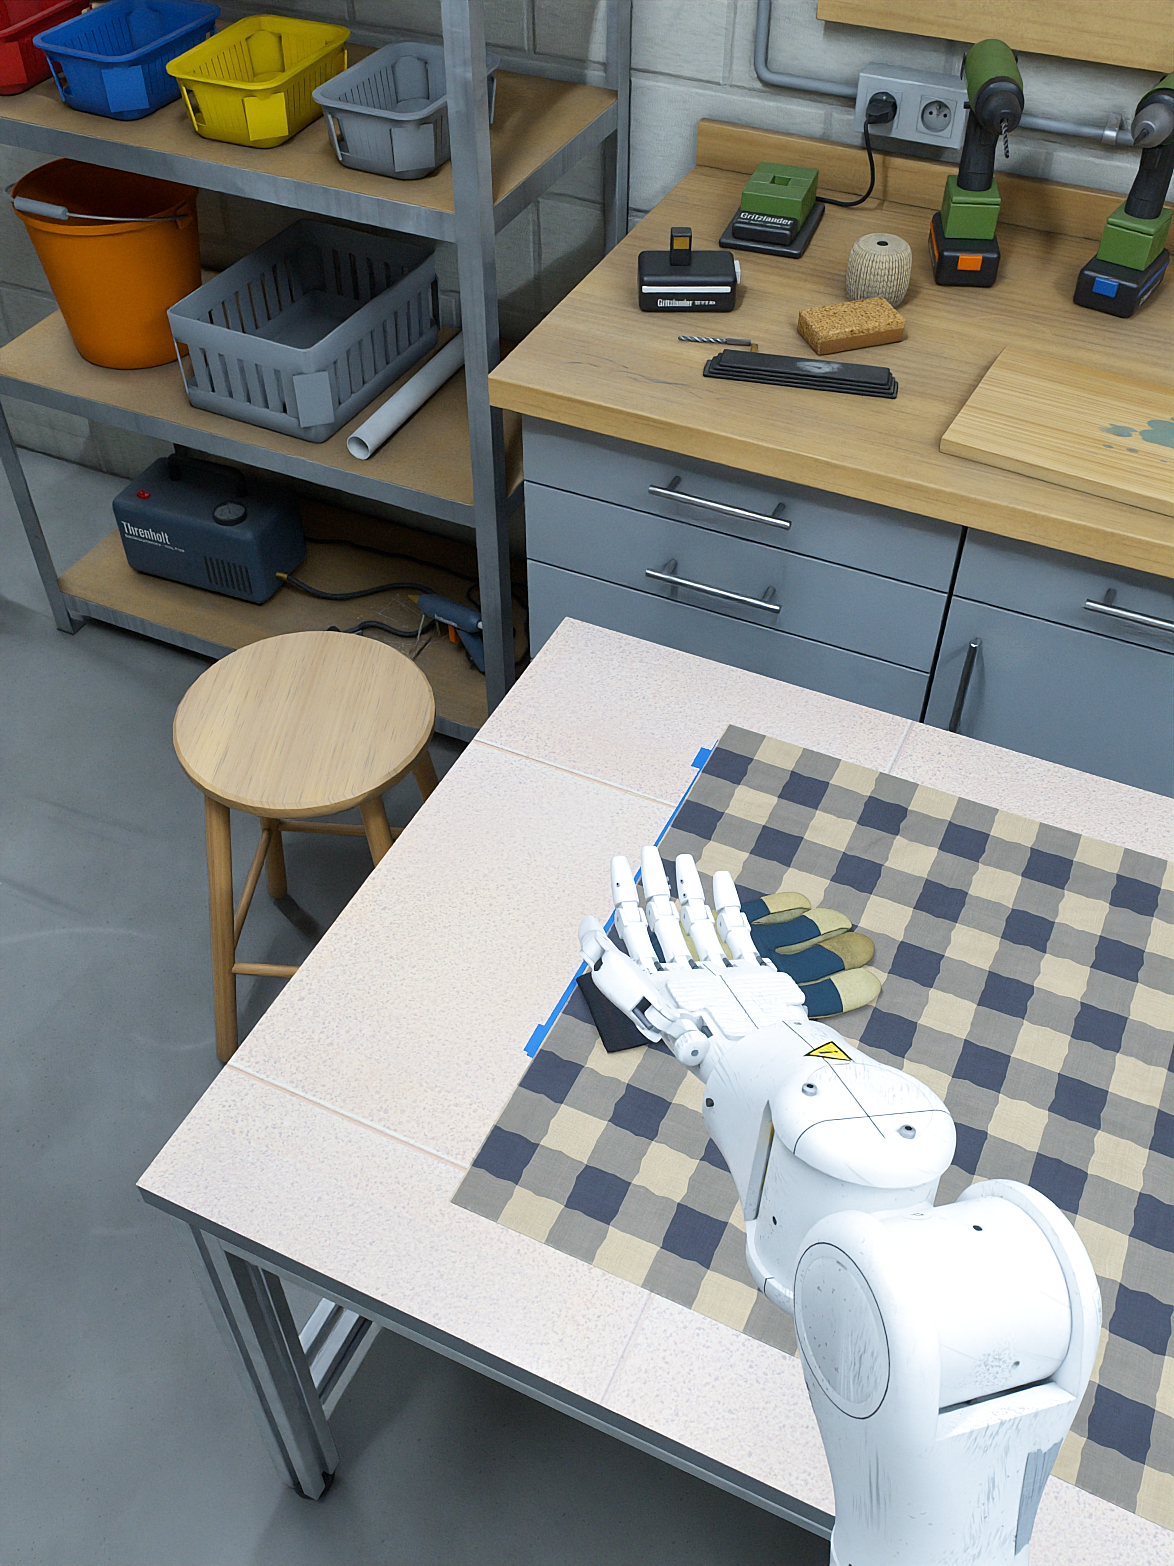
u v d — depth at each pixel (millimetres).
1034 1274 559
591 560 1846
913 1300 530
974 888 1390
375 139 1818
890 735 1539
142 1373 1772
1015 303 1792
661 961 1307
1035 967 1324
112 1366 1778
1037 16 1751
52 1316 1821
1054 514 1483
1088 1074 1245
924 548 1621
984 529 1526
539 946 1342
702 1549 1634
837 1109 609
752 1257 642
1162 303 1793
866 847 1427
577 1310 1100
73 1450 1708
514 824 1449
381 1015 1288
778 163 2024
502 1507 1665
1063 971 1321
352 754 1738
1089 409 1588
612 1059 1255
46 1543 1638
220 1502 1668
